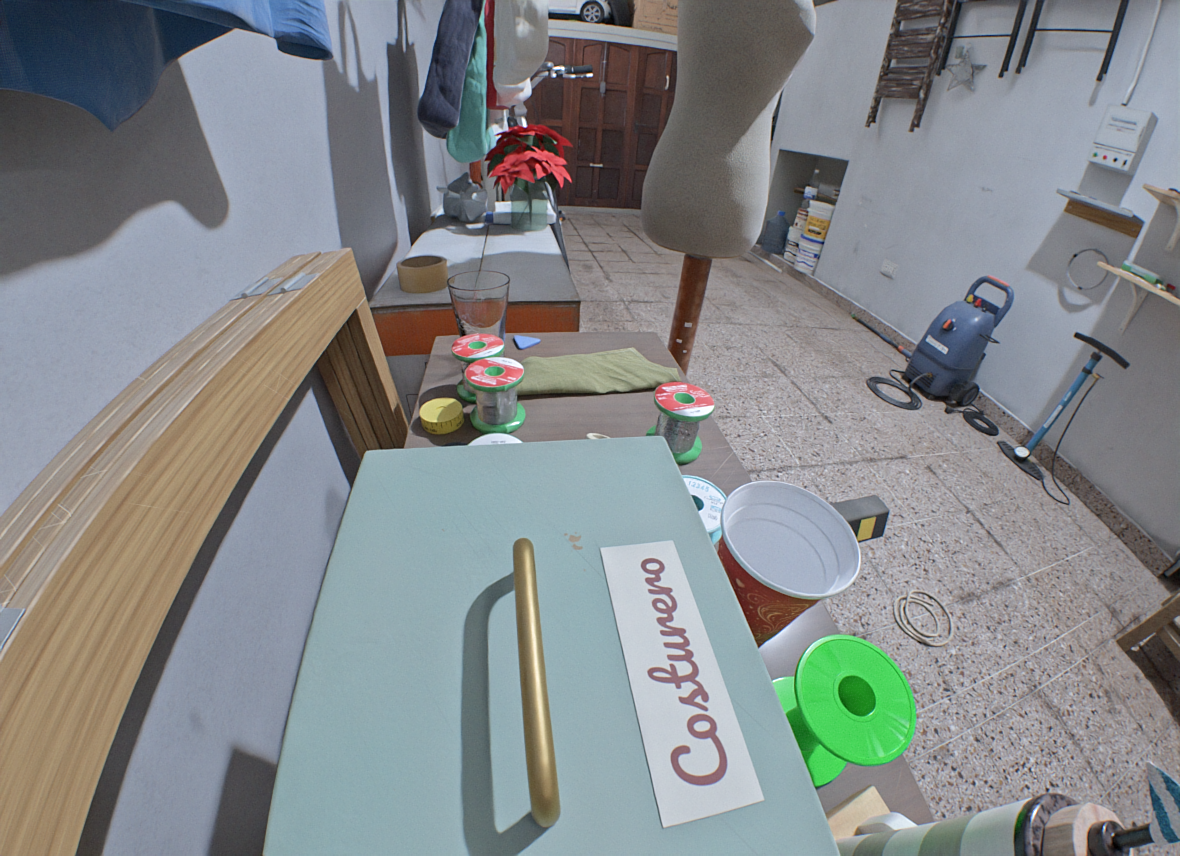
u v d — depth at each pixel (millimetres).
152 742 206
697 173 626
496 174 992
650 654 148
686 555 185
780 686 240
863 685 184
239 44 296
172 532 190
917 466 1406
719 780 114
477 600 161
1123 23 728
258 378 290
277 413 313
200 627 285
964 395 1721
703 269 883
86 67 117
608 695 136
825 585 212
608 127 4189
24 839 67
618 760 119
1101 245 1114
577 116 4070
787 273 3361
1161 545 963
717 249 704
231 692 307
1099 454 1224
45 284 158
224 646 312
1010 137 1382
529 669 112
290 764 105
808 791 110
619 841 100
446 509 197
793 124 2959
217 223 321
